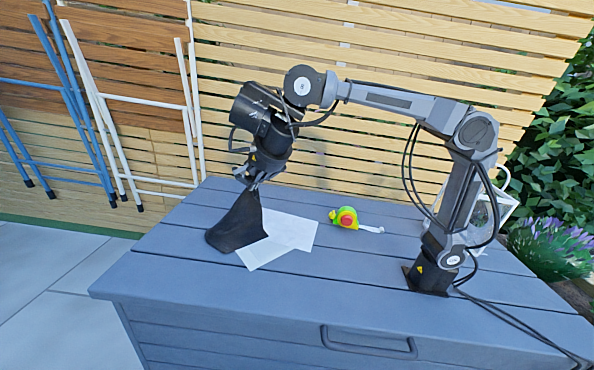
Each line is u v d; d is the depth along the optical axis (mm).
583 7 648
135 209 1129
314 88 298
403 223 774
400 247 652
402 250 641
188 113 819
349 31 708
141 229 1188
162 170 999
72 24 671
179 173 1002
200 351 545
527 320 487
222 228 547
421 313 465
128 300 418
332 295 473
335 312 439
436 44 711
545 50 704
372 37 712
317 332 471
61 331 793
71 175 1041
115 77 759
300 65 285
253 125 325
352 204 843
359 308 455
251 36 730
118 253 1127
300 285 484
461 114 307
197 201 713
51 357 725
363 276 532
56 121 914
